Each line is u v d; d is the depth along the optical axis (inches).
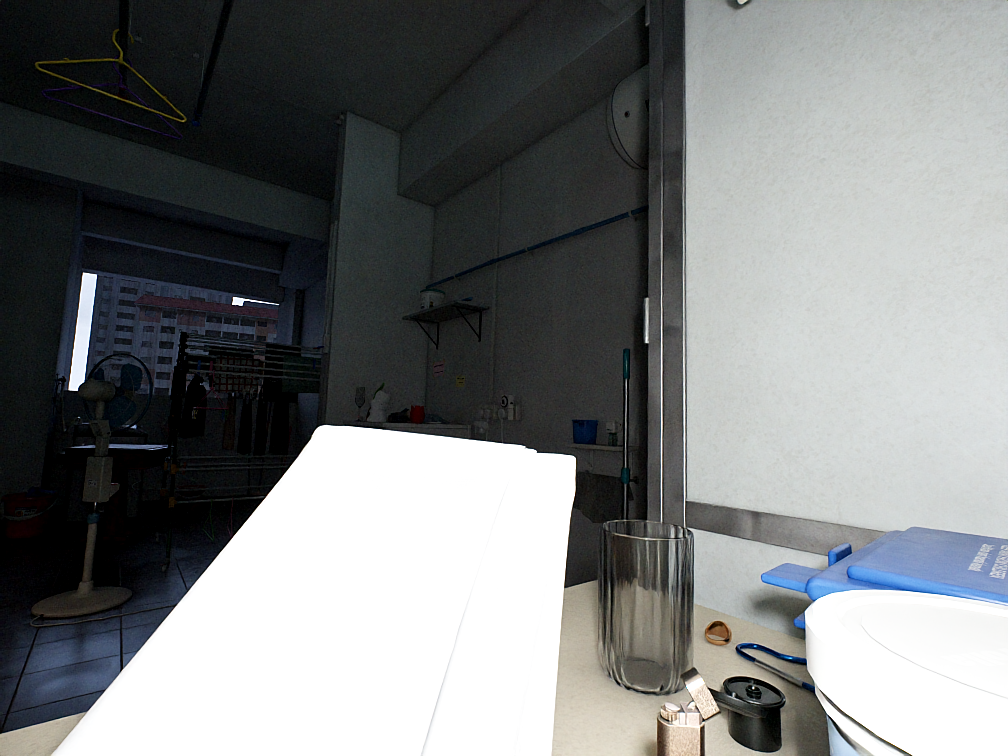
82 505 162.72
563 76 88.87
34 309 163.03
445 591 6.39
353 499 8.15
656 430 23.99
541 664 6.67
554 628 7.08
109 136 145.05
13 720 62.62
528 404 104.29
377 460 8.98
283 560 7.03
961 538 11.74
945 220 16.16
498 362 113.92
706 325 22.49
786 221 20.12
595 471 88.28
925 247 16.51
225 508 206.56
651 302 24.87
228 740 5.18
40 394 162.74
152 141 147.88
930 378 16.11
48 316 165.07
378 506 8.01
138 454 143.78
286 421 165.20
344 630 6.10
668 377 23.63
